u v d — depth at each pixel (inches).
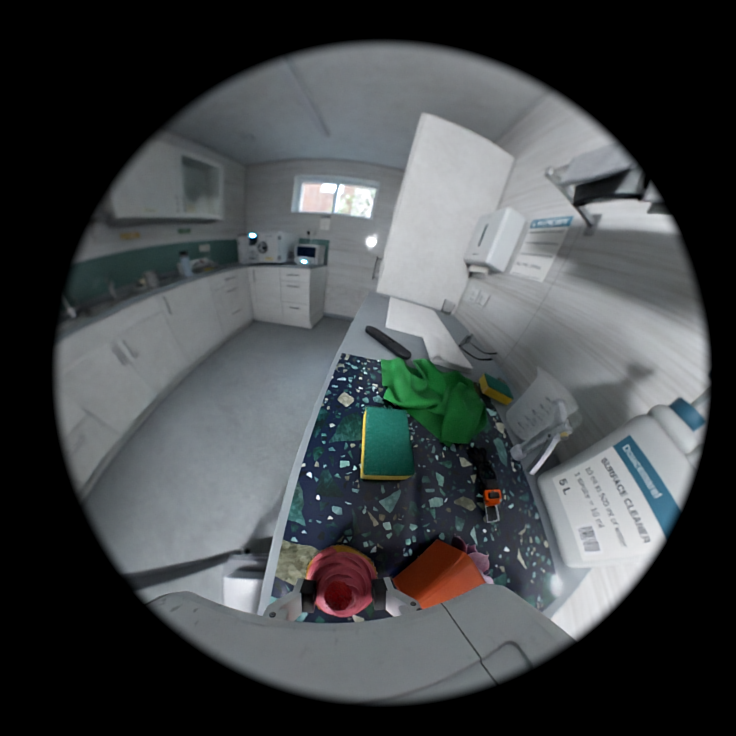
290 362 59.76
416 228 26.67
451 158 14.79
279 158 31.94
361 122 17.32
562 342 11.52
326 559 2.91
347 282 85.42
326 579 2.20
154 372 22.41
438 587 2.25
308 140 23.94
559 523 4.28
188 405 30.62
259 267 56.13
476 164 14.61
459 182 18.23
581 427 8.18
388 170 42.90
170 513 11.05
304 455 6.89
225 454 27.30
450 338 23.93
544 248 12.37
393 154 32.46
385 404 10.79
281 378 52.34
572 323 10.18
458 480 7.46
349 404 10.05
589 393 8.01
